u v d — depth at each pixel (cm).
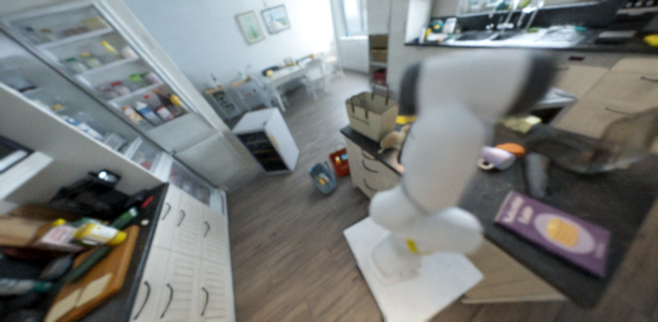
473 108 25.0
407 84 28.5
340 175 205.7
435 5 249.0
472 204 68.8
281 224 180.9
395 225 38.8
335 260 143.8
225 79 396.9
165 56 136.7
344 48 467.6
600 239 50.8
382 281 59.2
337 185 201.3
